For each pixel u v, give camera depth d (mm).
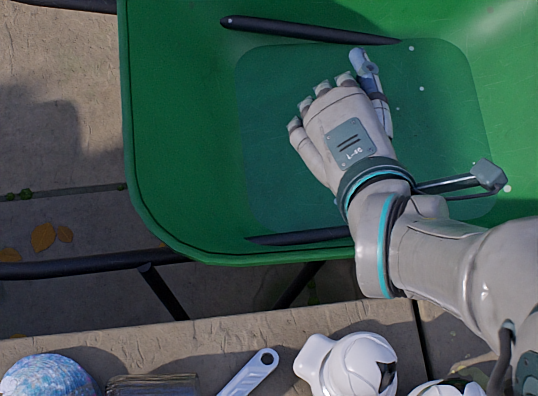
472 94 1576
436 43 1614
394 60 1593
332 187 808
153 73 1335
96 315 1716
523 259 463
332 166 806
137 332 1136
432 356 1151
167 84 1367
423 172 1508
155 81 1334
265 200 1469
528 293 445
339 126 813
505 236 482
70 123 1875
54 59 1934
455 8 1602
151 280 1369
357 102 822
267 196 1472
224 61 1553
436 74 1587
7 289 1723
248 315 1156
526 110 1524
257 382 1113
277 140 1513
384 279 701
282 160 1499
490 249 483
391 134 825
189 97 1424
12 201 1797
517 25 1572
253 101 1540
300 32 1573
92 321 1711
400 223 666
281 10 1564
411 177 774
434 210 694
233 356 1133
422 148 1526
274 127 1523
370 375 1007
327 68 1576
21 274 1283
